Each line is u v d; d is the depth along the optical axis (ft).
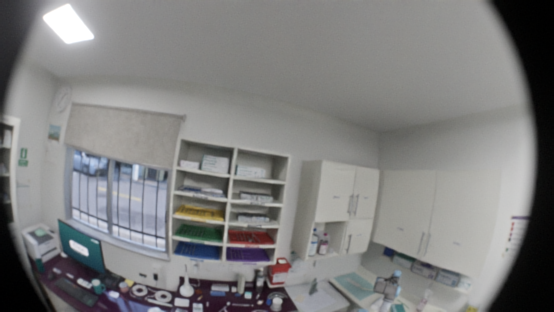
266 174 4.233
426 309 1.802
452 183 2.083
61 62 1.675
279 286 3.589
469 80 1.274
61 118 2.491
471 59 0.926
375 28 1.436
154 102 3.565
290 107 4.487
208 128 3.934
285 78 3.164
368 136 5.375
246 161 4.116
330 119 4.848
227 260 2.992
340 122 4.950
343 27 1.604
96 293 1.655
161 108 3.616
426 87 2.091
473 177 1.590
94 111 2.872
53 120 2.336
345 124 5.013
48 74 1.735
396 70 2.044
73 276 1.530
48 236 1.541
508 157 0.968
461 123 2.399
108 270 2.537
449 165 2.748
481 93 1.281
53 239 1.664
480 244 1.035
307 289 4.010
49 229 1.732
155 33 1.870
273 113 4.420
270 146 4.337
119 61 2.456
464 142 2.322
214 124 3.980
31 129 1.486
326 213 3.573
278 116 4.453
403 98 2.756
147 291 2.776
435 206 2.396
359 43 1.792
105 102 3.106
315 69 2.681
